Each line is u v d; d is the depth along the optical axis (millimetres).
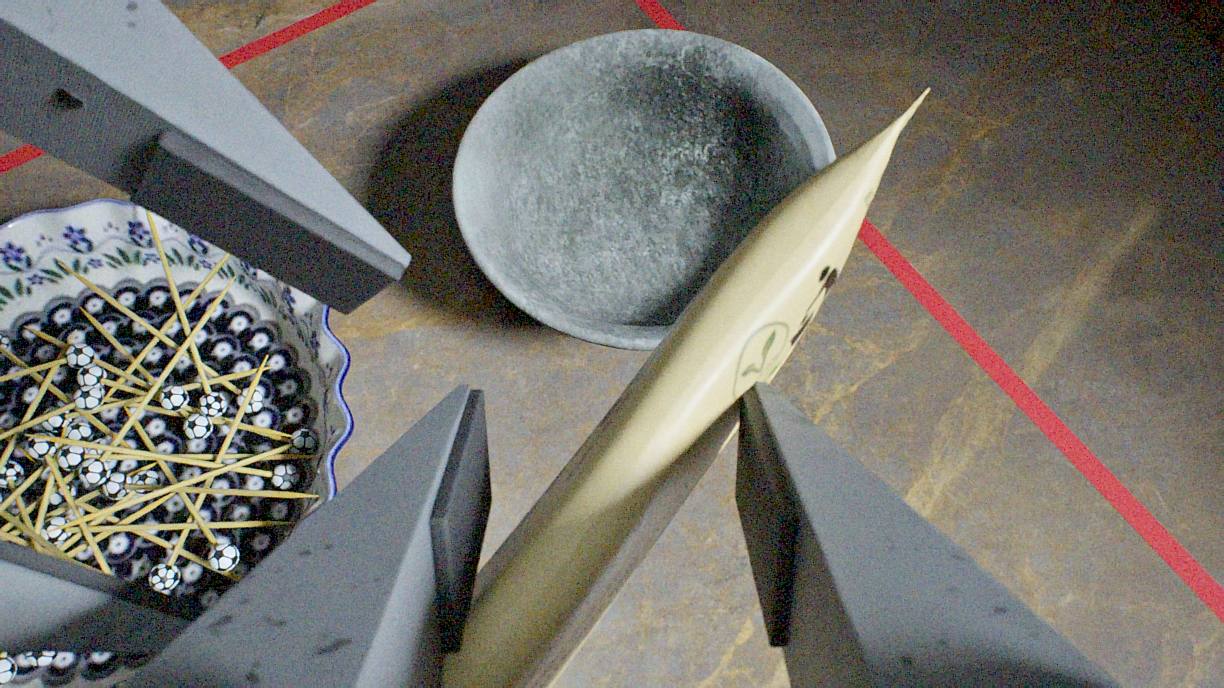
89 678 391
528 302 408
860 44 577
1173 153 541
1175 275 503
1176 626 418
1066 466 452
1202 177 534
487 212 443
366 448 451
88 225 457
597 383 469
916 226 515
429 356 474
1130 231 516
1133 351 482
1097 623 418
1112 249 510
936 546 86
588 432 457
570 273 482
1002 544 434
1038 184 530
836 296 494
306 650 72
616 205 505
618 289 481
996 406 466
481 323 483
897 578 81
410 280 495
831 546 86
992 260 506
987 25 586
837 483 97
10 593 81
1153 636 416
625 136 514
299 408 450
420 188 522
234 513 426
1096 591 425
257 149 105
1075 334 486
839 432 459
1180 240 514
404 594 84
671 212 503
